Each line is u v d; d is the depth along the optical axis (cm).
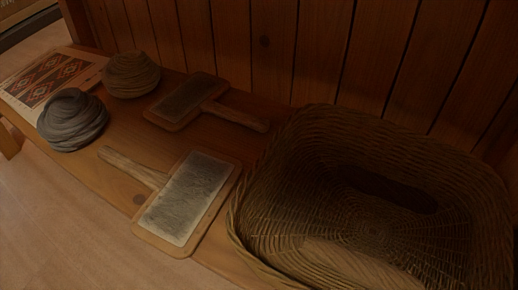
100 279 53.6
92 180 47.5
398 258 36.0
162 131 55.7
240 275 36.2
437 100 49.6
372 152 47.5
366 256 33.6
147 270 55.5
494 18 33.8
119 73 60.2
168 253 37.3
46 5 163.4
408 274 31.6
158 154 51.5
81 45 88.1
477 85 42.7
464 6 35.8
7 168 75.5
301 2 51.6
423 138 41.3
